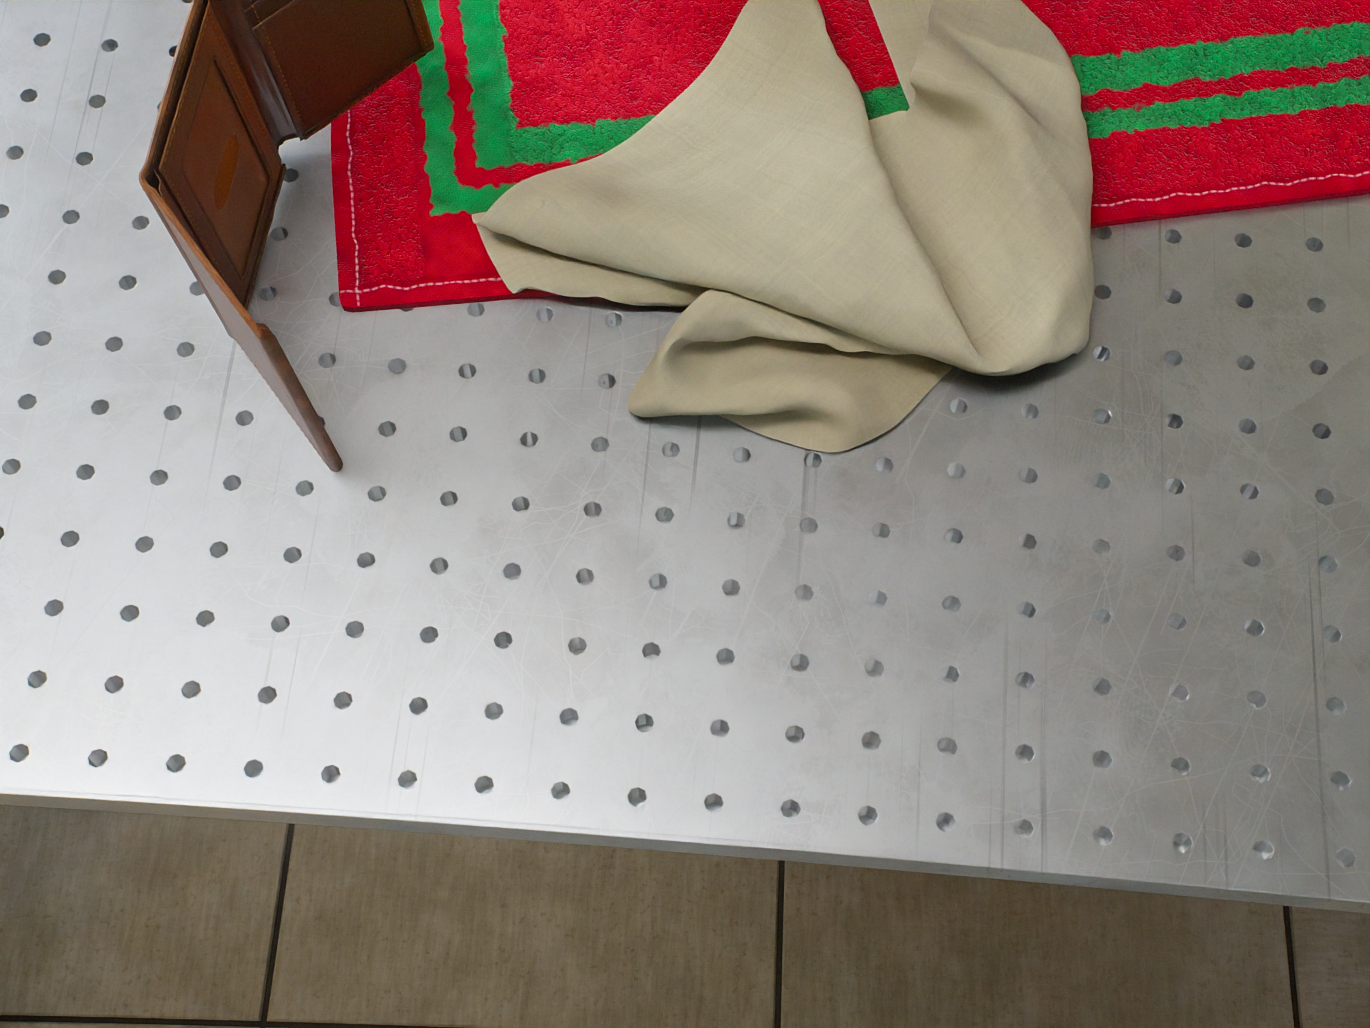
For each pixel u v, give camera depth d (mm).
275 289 747
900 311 708
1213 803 669
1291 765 674
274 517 710
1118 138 769
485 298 742
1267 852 669
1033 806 668
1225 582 700
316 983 1356
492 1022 1346
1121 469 718
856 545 706
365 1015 1348
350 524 709
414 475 716
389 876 1385
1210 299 745
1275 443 722
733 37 779
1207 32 788
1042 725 679
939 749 688
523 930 1370
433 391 730
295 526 708
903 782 671
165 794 670
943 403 728
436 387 730
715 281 716
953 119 738
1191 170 763
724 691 684
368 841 1395
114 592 698
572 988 1355
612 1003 1351
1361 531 708
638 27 789
